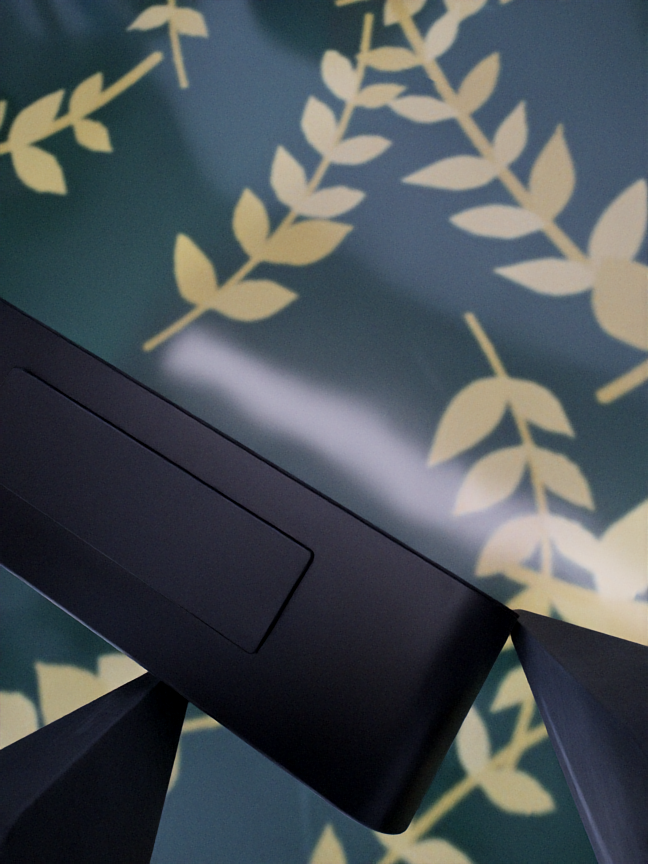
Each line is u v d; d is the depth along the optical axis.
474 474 0.166
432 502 0.165
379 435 0.171
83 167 0.199
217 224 0.190
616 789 0.066
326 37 0.201
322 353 0.177
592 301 0.173
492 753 0.151
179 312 0.185
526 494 0.163
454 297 0.177
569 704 0.079
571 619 0.156
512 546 0.161
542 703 0.095
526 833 0.146
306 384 0.176
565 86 0.188
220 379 0.179
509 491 0.164
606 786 0.069
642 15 0.191
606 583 0.157
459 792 0.150
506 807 0.148
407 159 0.188
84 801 0.074
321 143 0.192
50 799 0.068
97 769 0.078
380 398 0.173
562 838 0.146
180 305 0.185
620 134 0.183
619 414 0.165
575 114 0.186
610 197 0.179
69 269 0.192
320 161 0.191
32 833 0.064
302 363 0.177
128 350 0.184
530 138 0.186
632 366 0.168
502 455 0.166
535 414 0.168
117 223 0.193
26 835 0.063
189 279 0.187
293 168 0.191
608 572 0.157
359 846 0.149
